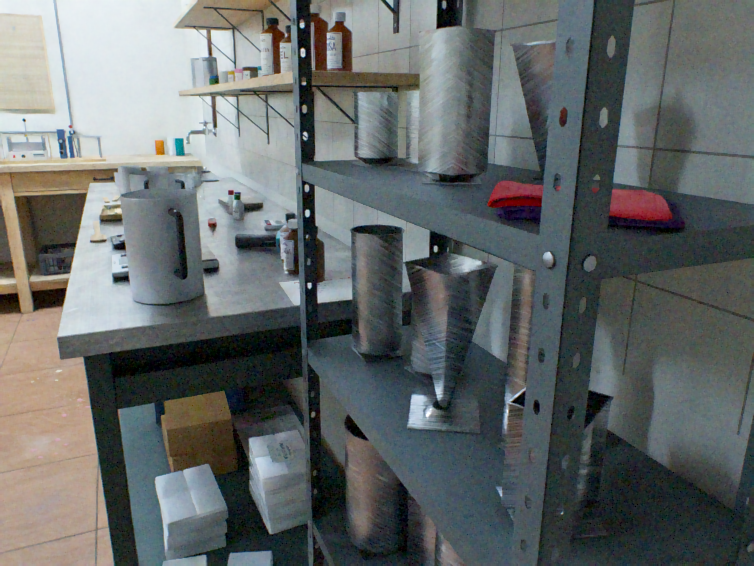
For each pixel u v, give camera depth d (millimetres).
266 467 1511
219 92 1906
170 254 1044
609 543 545
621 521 574
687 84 602
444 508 592
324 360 932
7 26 3730
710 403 618
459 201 546
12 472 2091
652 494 614
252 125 2449
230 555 1381
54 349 3136
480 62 637
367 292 898
